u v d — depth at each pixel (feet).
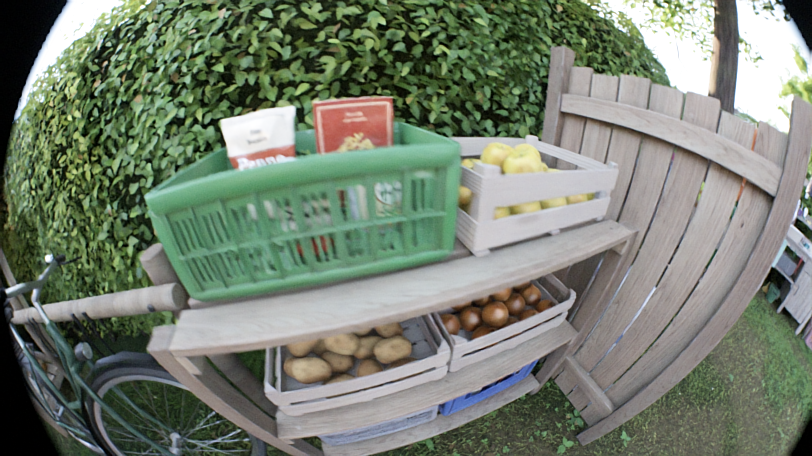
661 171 1.380
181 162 1.709
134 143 1.453
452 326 2.033
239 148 1.167
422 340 2.117
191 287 0.755
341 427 1.396
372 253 1.030
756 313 2.778
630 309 1.828
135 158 1.528
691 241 1.202
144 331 2.607
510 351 2.015
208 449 1.704
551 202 1.351
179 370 0.648
